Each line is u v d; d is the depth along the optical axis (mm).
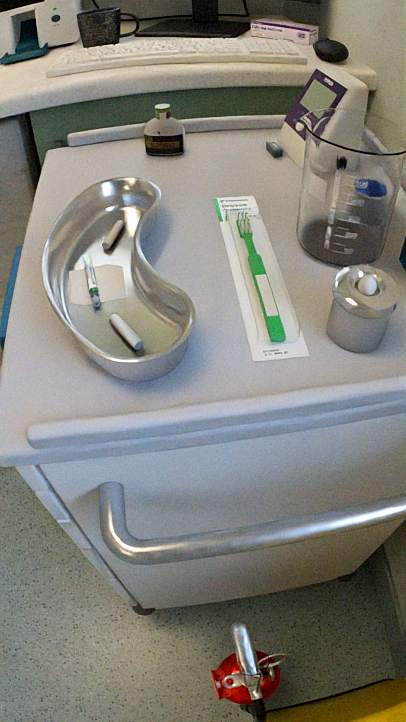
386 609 919
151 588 714
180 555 357
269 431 342
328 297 411
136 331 386
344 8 717
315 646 908
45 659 888
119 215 491
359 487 494
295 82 705
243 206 499
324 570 800
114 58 685
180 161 570
